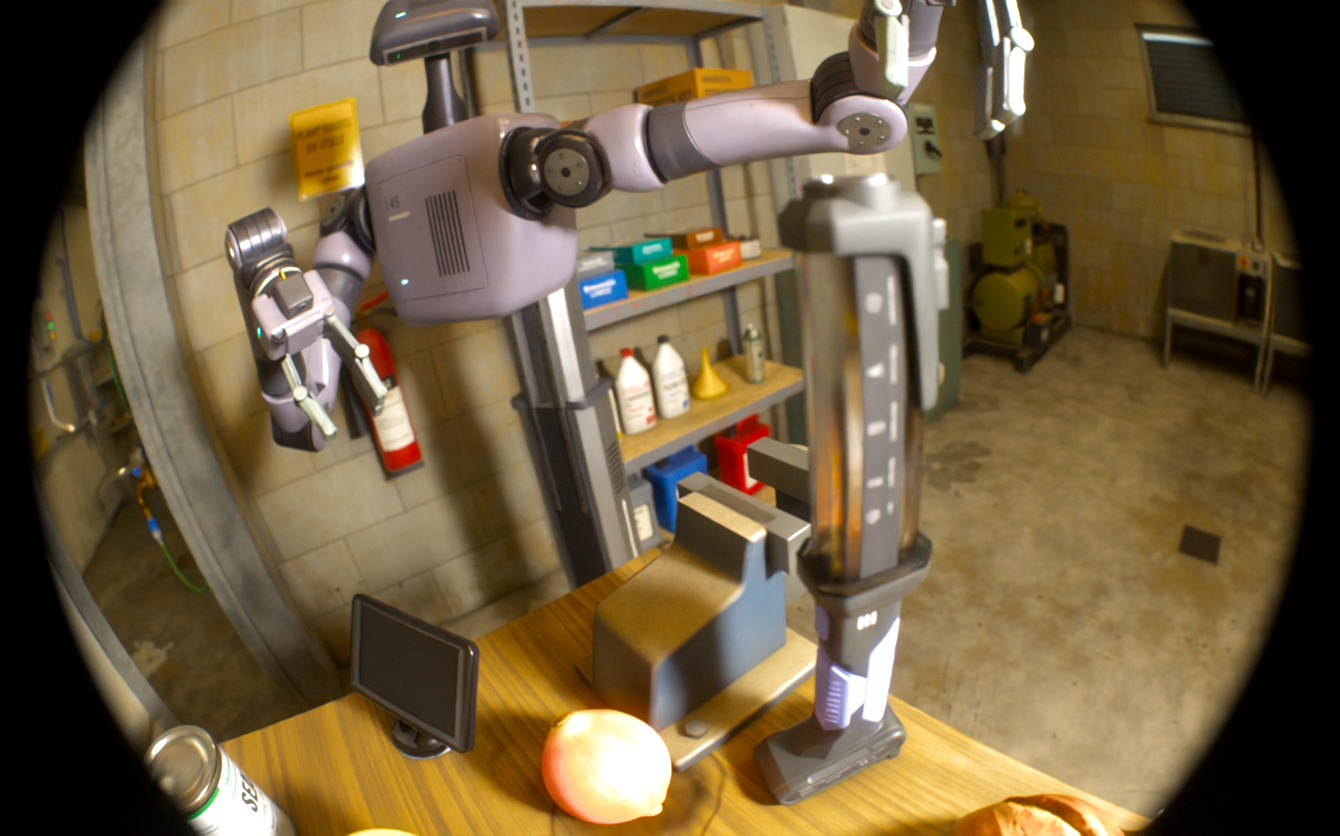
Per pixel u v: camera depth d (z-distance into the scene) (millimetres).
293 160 1229
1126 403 2387
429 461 1674
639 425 1771
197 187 1065
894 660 1396
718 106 557
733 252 1741
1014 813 194
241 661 1558
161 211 987
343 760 342
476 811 308
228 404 1254
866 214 186
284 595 1326
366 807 300
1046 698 1103
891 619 261
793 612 1666
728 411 1828
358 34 1226
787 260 1835
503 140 646
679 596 381
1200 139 2205
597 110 1749
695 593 379
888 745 295
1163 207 2663
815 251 191
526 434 1046
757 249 1861
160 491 3160
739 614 373
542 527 1965
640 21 1581
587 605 521
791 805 296
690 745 344
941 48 2909
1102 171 2975
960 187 3248
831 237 186
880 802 281
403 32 586
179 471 1052
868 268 196
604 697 398
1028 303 3004
